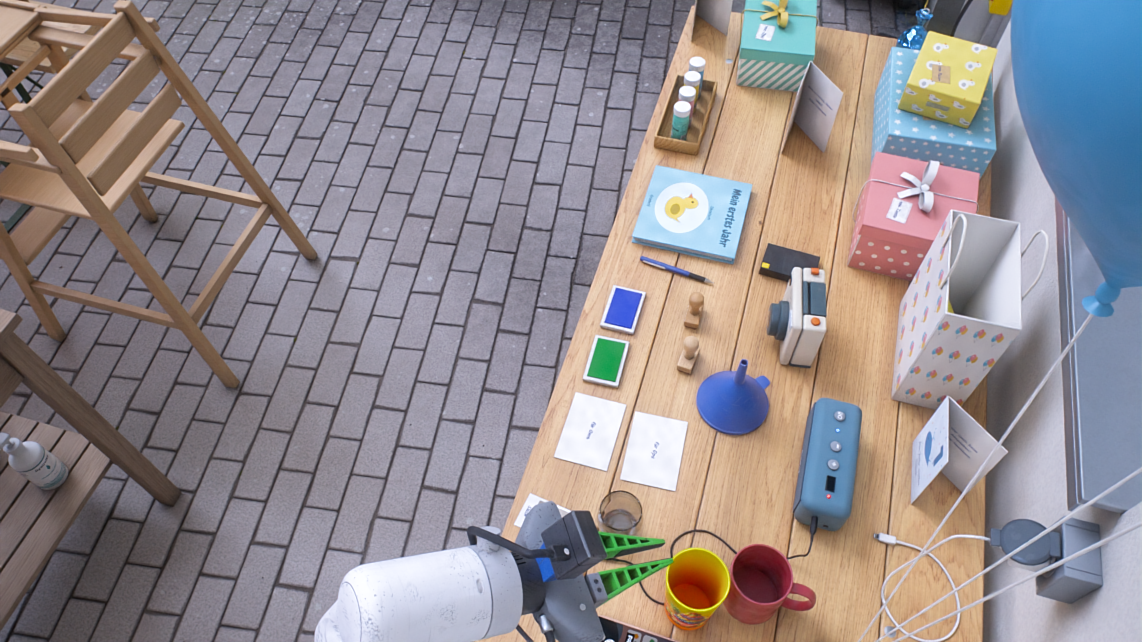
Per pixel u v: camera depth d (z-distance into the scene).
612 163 2.678
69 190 1.862
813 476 1.155
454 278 2.417
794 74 1.687
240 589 1.907
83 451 1.850
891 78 1.563
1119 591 0.859
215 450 2.110
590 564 0.650
